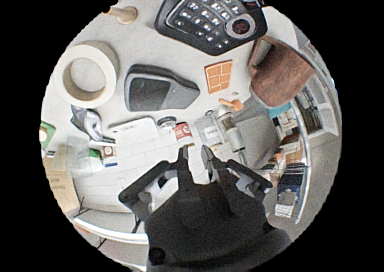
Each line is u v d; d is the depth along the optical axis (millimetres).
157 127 333
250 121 671
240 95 286
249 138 599
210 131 364
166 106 167
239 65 128
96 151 227
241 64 125
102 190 229
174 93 136
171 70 114
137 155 378
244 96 304
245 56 100
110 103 111
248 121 661
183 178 53
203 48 76
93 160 188
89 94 56
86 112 68
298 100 1243
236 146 298
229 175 55
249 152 555
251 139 602
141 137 323
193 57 99
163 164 71
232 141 310
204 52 85
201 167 436
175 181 382
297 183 210
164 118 270
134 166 354
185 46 76
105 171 285
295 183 232
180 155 98
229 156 494
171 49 75
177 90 131
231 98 294
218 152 486
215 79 158
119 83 88
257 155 569
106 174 281
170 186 367
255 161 545
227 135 329
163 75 93
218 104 317
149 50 64
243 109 698
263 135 671
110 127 178
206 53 87
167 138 446
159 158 403
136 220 173
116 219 146
